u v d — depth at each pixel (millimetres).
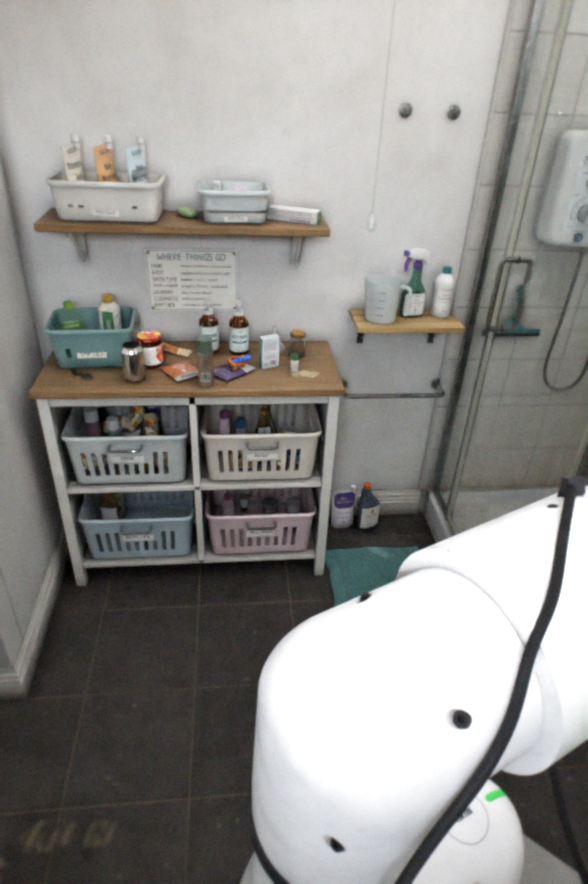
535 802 1637
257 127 1781
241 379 1889
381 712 250
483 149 1872
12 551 1784
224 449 1969
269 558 2246
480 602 295
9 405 1783
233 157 1819
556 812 1618
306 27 1660
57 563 2189
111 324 1865
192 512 2128
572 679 278
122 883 1439
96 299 2011
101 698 1843
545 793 1659
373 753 244
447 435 2412
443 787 258
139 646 2008
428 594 300
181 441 1936
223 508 2303
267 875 344
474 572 305
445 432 2411
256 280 2031
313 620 296
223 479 2044
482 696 268
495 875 559
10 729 1748
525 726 279
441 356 2259
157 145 1780
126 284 1994
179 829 1544
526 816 1606
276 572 2320
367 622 283
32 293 1979
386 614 288
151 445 1930
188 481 2050
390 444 2456
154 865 1473
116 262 1952
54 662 1943
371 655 266
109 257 1941
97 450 1921
